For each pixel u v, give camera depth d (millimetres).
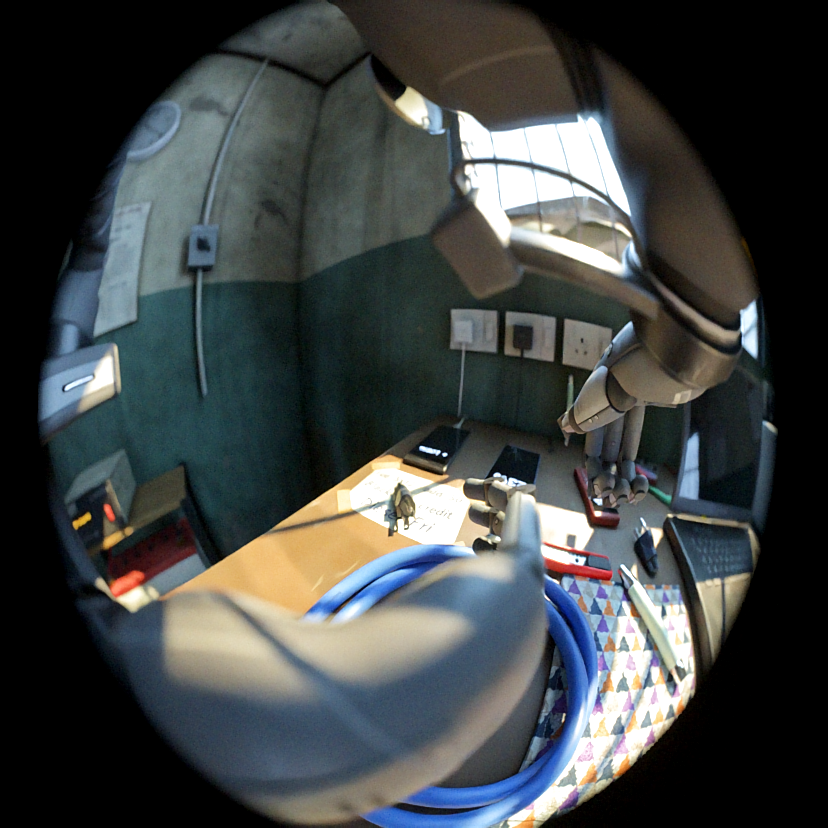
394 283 603
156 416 410
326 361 861
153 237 221
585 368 356
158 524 396
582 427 120
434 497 270
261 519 878
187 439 541
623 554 133
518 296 431
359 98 413
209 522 627
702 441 89
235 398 723
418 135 401
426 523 229
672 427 243
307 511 236
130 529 183
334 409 899
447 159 397
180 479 429
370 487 287
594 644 66
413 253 545
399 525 226
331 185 633
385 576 155
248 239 596
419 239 523
